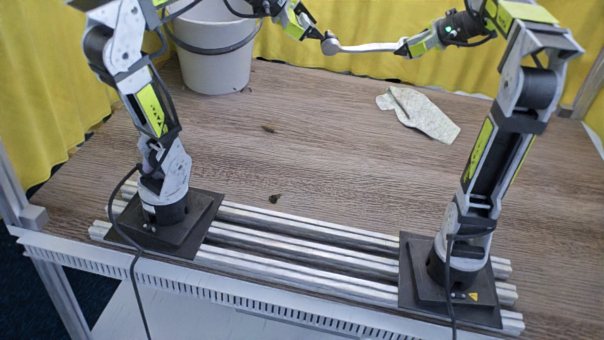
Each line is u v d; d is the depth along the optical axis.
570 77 1.381
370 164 1.126
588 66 1.331
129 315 1.346
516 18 0.598
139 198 0.894
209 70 1.267
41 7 0.882
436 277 0.779
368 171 1.103
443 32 0.845
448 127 1.272
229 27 1.184
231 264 0.813
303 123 1.250
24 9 0.845
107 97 1.187
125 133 1.147
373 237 0.895
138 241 0.825
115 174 1.020
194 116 1.235
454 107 1.392
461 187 0.729
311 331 1.354
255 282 0.818
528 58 1.363
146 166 0.816
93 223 0.859
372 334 0.784
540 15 0.614
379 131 1.249
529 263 0.905
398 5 1.343
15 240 1.811
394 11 1.354
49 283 1.024
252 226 0.927
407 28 1.398
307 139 1.190
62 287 1.056
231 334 1.325
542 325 0.790
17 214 0.852
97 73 0.623
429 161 1.156
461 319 0.748
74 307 1.115
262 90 1.379
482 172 0.712
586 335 0.779
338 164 1.115
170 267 0.832
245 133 1.189
